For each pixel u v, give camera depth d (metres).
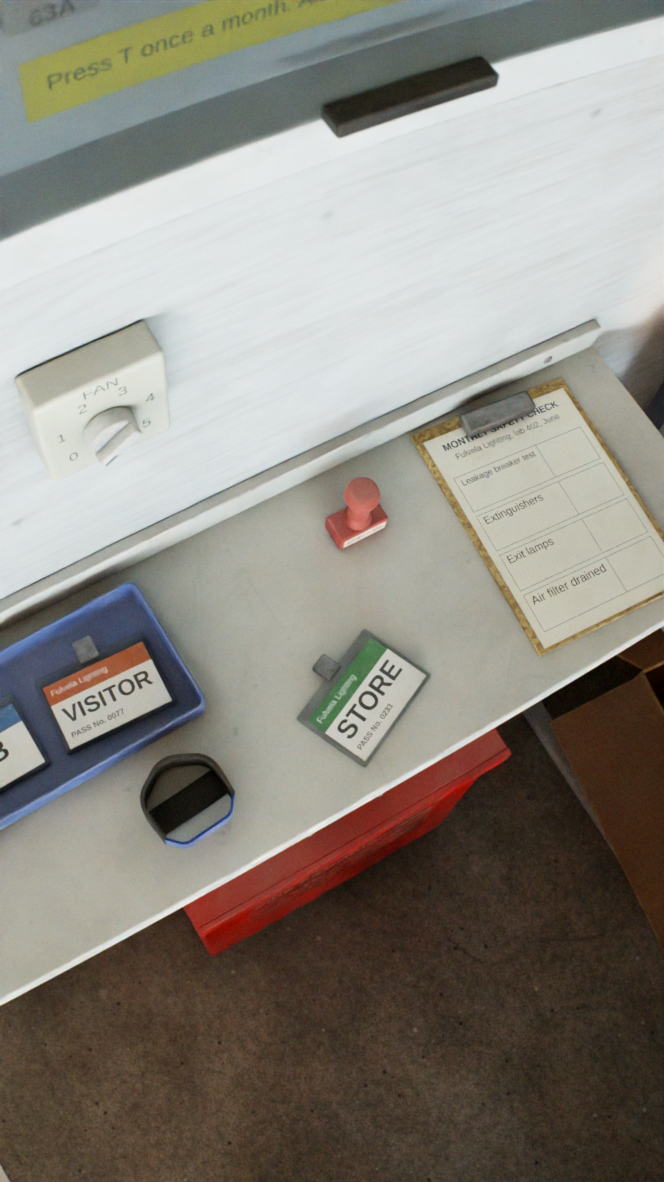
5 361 0.608
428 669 0.891
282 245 0.663
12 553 0.796
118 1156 1.609
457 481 0.958
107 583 0.890
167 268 0.621
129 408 0.667
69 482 0.759
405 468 0.962
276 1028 1.722
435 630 0.905
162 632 0.856
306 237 0.669
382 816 1.349
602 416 1.008
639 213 0.881
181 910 1.782
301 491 0.942
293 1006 1.739
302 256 0.684
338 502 0.942
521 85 0.488
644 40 0.504
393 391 0.921
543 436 0.986
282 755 0.849
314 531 0.929
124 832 0.812
